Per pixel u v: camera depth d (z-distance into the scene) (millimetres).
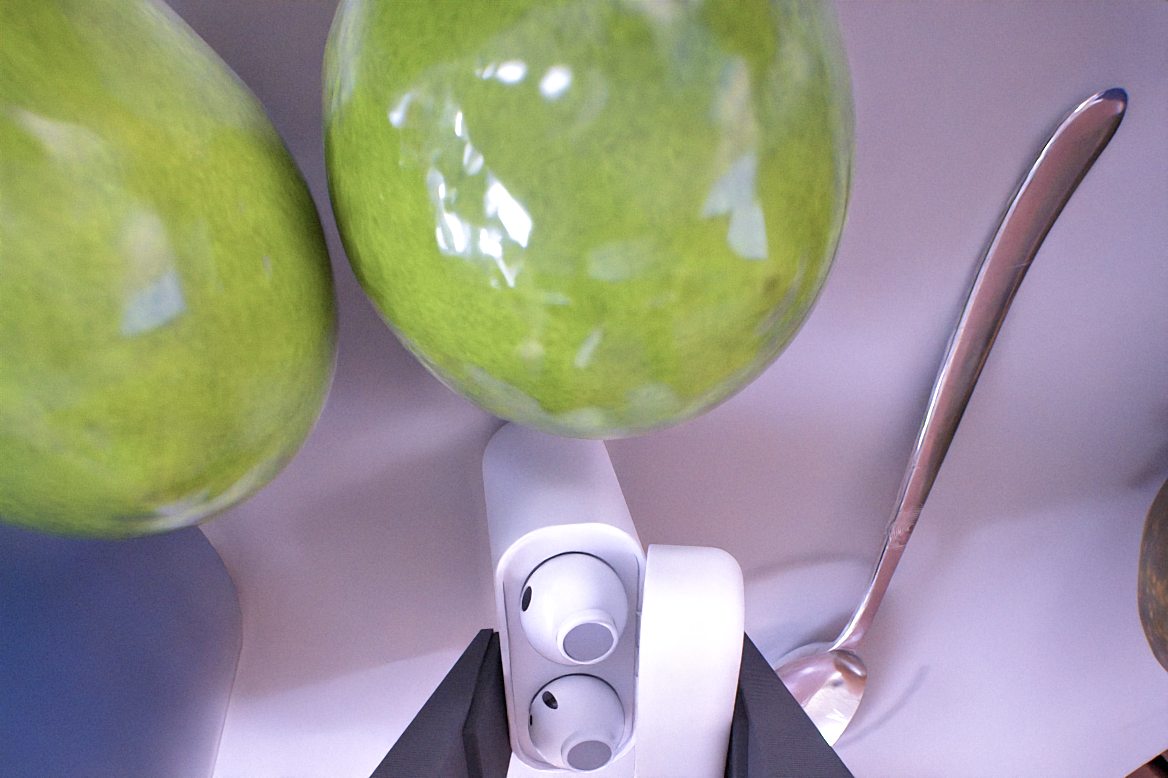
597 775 203
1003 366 146
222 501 90
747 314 75
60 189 67
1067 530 172
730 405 145
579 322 74
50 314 69
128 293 71
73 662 102
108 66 71
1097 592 185
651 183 67
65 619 105
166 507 84
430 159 70
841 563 170
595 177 67
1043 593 183
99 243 69
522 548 113
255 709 175
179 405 77
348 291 125
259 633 163
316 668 170
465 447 143
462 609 165
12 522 85
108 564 117
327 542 152
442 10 67
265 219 79
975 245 132
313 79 108
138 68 72
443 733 107
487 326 78
